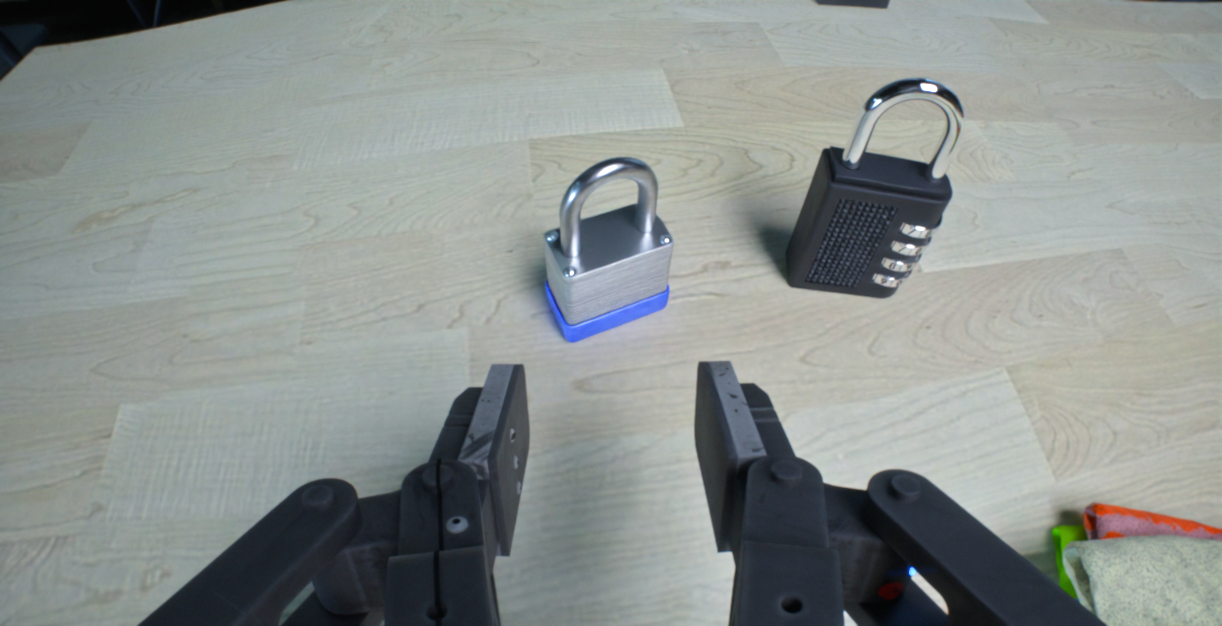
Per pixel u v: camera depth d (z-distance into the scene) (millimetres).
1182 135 332
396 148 280
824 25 366
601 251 197
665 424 203
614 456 195
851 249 216
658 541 179
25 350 205
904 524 78
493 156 277
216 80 319
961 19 395
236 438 191
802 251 221
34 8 2049
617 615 166
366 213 254
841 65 337
